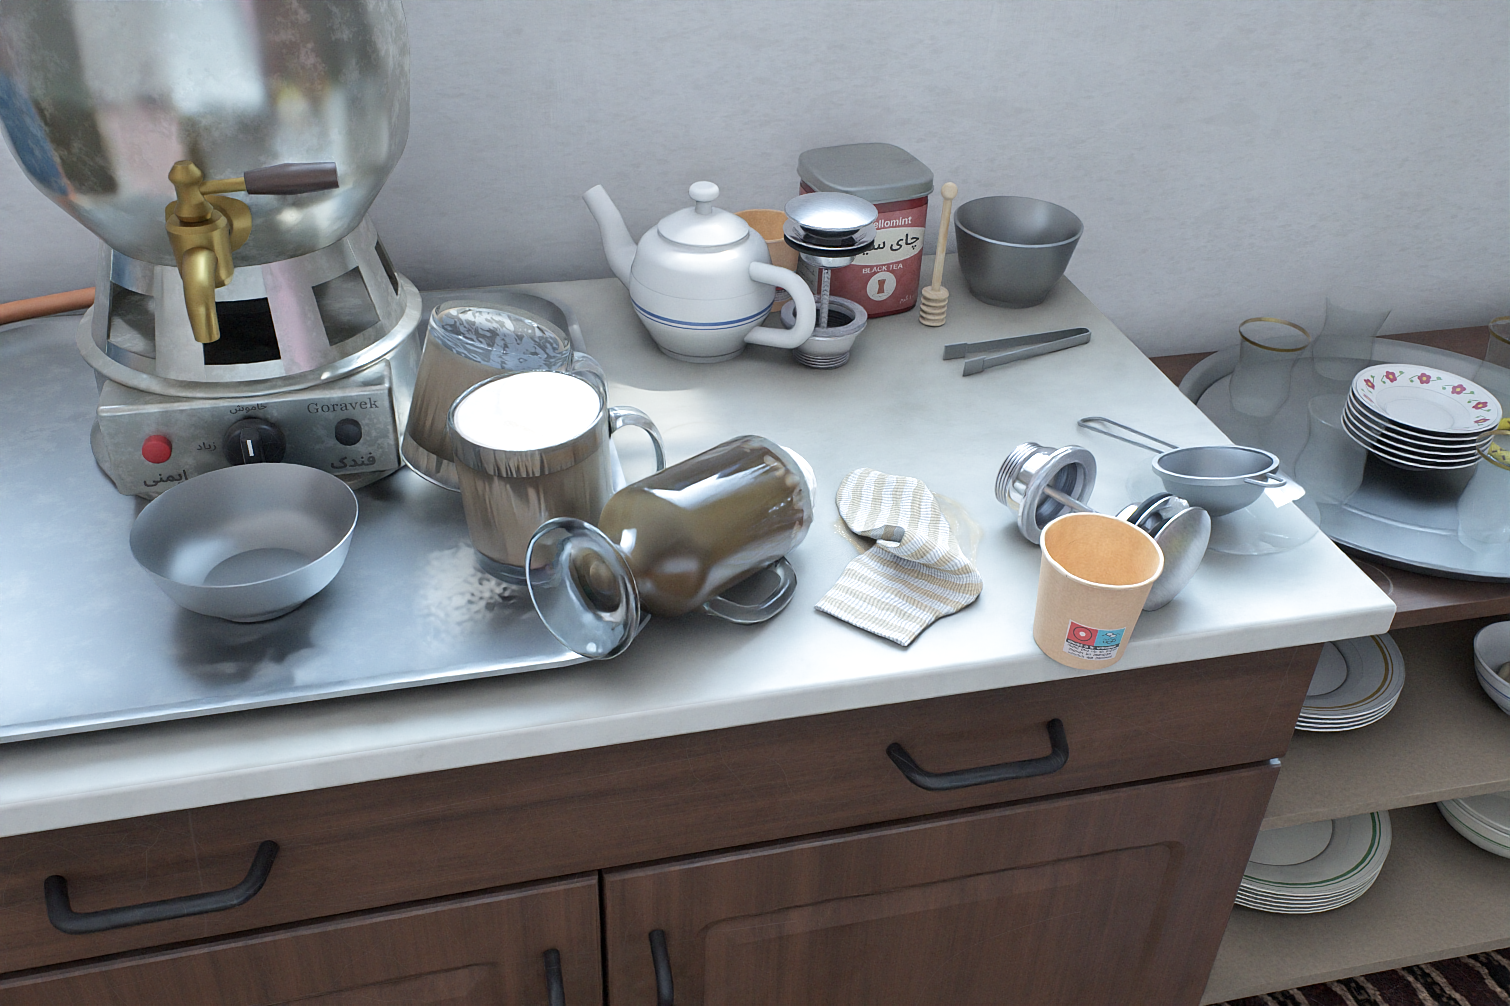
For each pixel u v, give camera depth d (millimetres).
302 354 773
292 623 714
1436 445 1057
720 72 1035
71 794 618
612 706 674
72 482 814
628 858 774
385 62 722
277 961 751
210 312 644
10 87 671
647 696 681
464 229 1055
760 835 790
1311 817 1086
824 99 1067
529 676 691
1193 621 746
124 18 638
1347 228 1258
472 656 697
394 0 734
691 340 946
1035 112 1117
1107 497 845
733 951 845
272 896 723
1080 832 861
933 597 749
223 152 679
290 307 764
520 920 781
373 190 765
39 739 644
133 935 715
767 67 1042
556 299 1009
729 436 890
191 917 717
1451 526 1039
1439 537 1026
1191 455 841
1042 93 1109
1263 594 769
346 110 707
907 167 1012
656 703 677
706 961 849
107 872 686
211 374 761
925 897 864
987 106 1103
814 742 758
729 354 974
